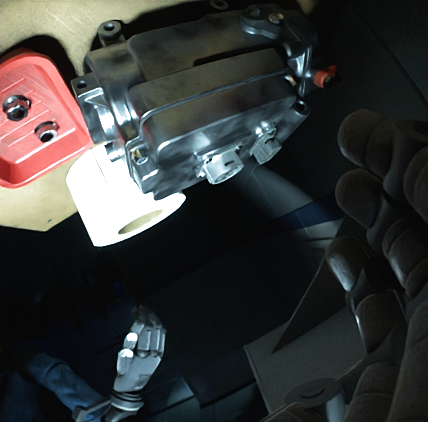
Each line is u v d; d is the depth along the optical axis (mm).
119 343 7615
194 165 192
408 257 57
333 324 365
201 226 2424
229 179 1683
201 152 181
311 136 586
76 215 2982
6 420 417
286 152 752
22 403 459
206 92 157
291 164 763
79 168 348
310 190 734
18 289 4540
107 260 7170
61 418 6615
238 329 2311
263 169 1011
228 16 187
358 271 80
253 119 176
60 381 472
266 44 187
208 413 4308
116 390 430
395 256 61
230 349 2286
